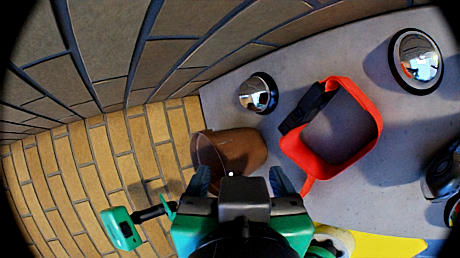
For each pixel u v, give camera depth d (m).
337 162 0.245
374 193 0.197
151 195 0.563
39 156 0.310
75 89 0.187
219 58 0.286
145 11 0.102
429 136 0.120
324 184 0.271
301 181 0.310
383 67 0.158
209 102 0.497
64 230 0.325
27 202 0.240
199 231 0.078
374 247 0.263
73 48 0.101
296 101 0.283
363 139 0.204
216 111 0.479
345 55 0.196
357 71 0.190
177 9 0.116
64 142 0.381
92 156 0.447
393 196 0.170
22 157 0.254
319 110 0.241
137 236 0.266
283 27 0.197
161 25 0.134
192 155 0.379
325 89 0.182
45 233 0.262
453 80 0.076
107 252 0.417
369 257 0.271
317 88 0.184
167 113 0.622
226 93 0.426
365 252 0.283
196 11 0.127
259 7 0.139
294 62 0.266
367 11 0.135
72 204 0.374
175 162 0.629
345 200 0.240
